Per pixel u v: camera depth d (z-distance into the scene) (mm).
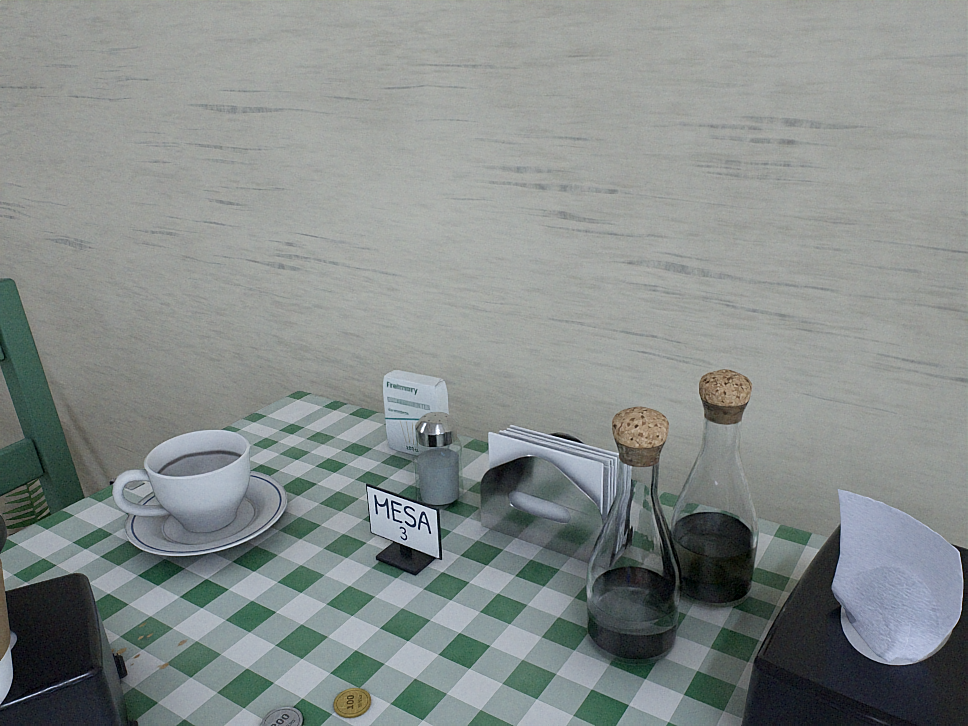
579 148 762
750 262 709
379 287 960
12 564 663
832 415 713
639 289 776
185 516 661
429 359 954
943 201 614
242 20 941
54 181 1263
